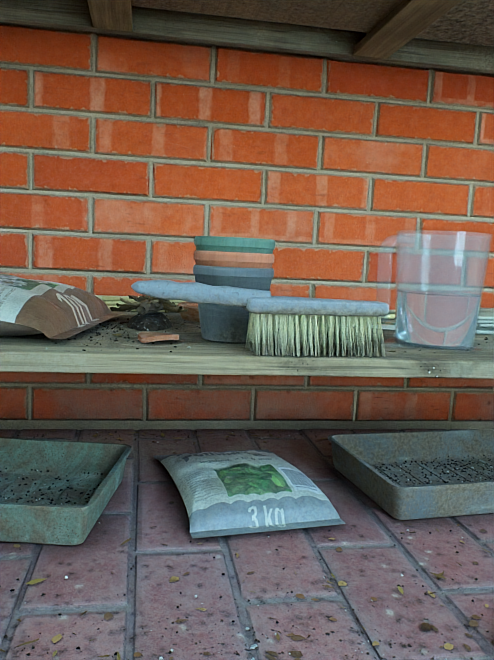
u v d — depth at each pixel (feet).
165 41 3.576
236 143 3.708
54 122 3.528
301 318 2.210
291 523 2.545
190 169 3.684
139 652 1.718
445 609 2.006
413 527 2.610
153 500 2.763
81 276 3.662
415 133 3.881
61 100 3.518
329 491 2.975
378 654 1.764
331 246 3.898
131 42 3.539
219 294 2.105
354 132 3.817
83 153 3.585
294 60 3.702
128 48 3.541
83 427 3.790
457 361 2.226
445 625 1.917
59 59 3.488
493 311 3.529
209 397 3.885
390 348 2.458
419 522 2.663
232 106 3.676
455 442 3.510
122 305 2.804
